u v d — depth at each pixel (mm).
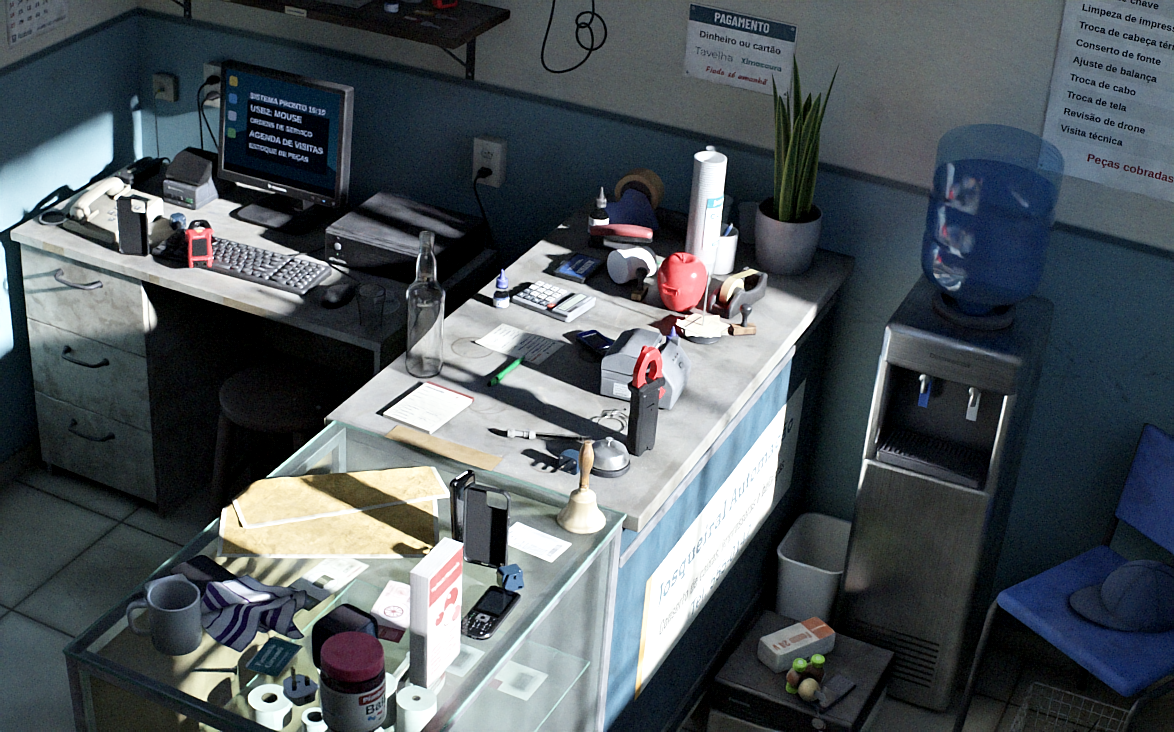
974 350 3680
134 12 4663
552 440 3310
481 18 4117
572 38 4149
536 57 4212
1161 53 3560
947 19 3739
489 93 4311
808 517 4316
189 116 4747
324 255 4350
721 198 3763
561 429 3346
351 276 4253
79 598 4289
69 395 4538
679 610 3630
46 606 4249
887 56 3835
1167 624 3648
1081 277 3858
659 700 3684
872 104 3899
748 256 4043
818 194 4051
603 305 3789
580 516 3055
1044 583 3789
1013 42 3696
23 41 4274
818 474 4377
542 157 4325
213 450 4755
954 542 3897
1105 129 3685
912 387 3902
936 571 3949
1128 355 3886
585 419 3382
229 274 4217
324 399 4319
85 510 4618
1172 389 3873
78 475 4758
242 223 4478
